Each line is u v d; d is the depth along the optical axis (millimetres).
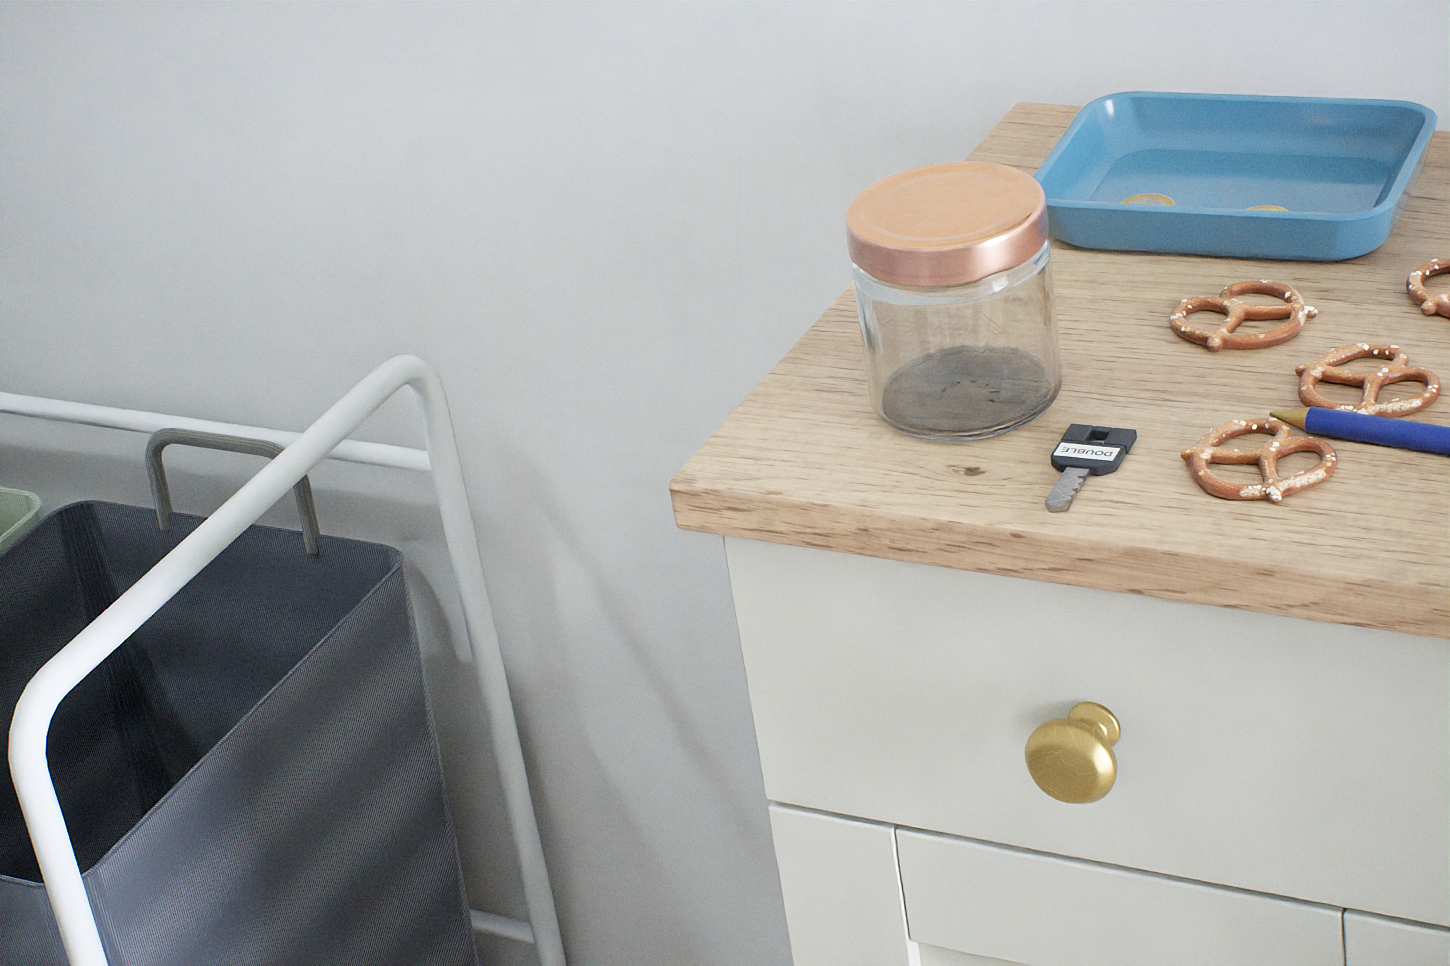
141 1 1627
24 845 1777
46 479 1856
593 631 1713
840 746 1191
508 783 1757
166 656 1811
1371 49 1324
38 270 1767
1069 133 1300
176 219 1697
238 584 1753
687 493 1146
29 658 1764
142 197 1700
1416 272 1194
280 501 1774
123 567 1790
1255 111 1305
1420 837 1087
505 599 1731
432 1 1540
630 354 1598
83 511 1779
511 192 1579
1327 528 1057
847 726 1184
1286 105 1299
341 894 1658
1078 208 1241
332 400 1713
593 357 1611
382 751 1675
